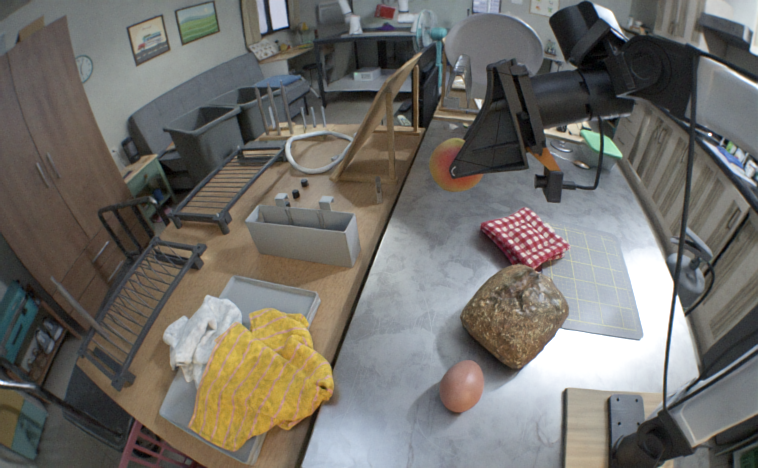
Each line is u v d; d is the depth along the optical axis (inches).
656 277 21.57
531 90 8.74
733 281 37.76
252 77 109.30
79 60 34.27
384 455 14.38
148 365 18.61
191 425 15.28
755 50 19.47
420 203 27.58
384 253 23.60
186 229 29.22
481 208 27.08
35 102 20.50
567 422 14.57
